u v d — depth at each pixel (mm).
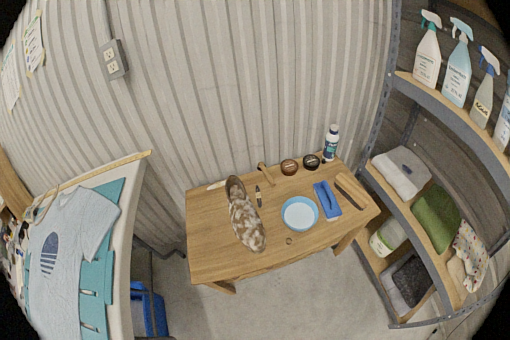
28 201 308
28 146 271
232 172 744
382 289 561
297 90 597
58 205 327
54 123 323
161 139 550
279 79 552
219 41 418
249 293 766
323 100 640
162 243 967
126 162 471
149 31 327
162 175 657
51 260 175
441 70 360
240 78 515
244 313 684
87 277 189
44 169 372
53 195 358
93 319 123
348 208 550
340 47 506
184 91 480
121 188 380
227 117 590
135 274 818
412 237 412
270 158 775
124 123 463
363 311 577
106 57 285
